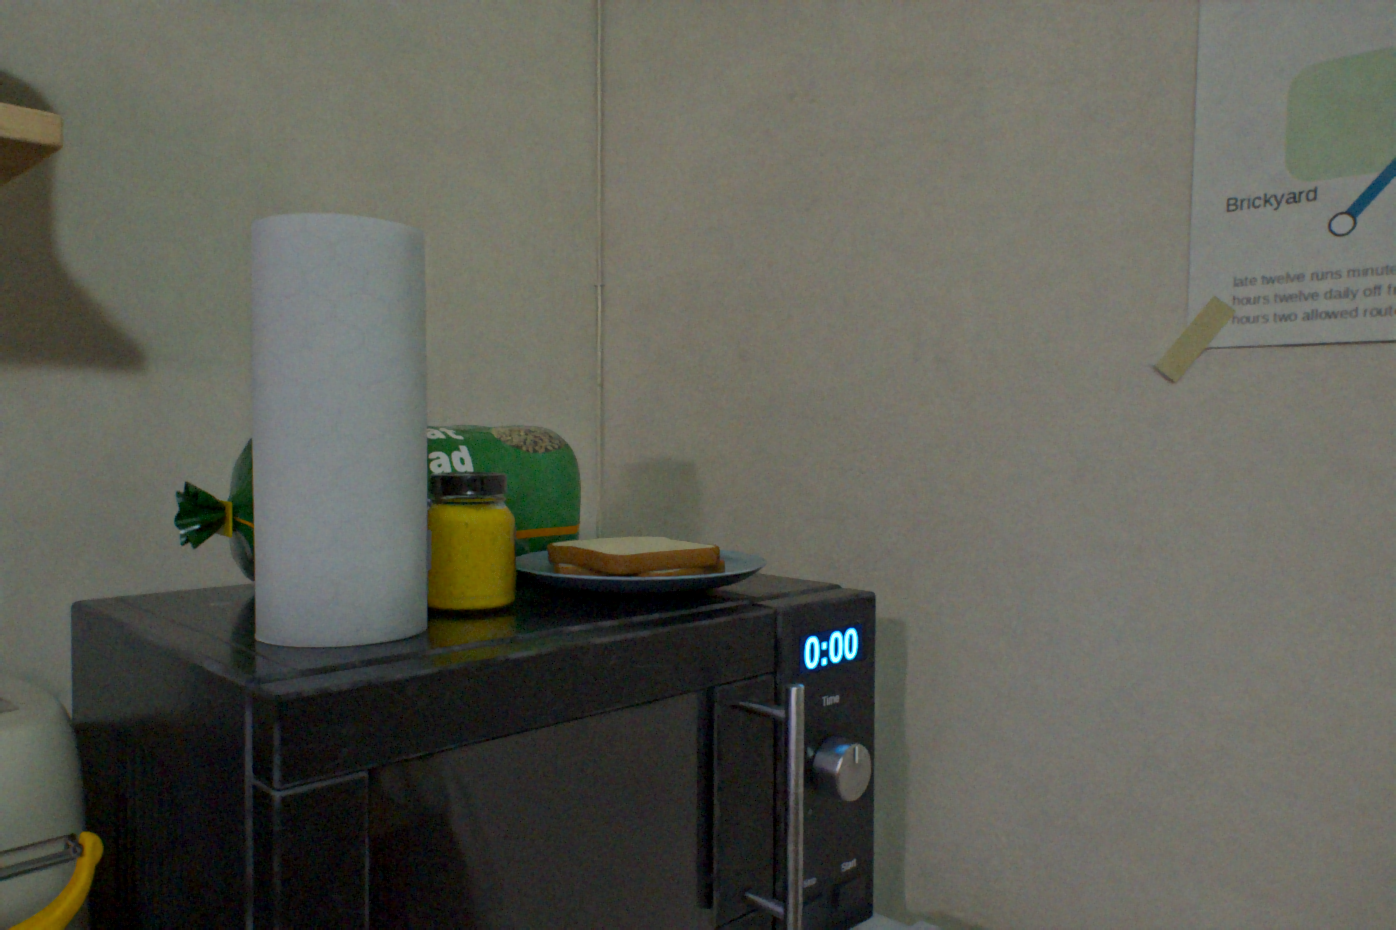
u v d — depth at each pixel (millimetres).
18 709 496
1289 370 699
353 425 555
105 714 649
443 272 1047
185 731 545
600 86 1176
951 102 872
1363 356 669
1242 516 721
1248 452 717
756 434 1030
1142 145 763
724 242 1056
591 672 585
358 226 552
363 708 490
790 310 997
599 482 1190
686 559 734
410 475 581
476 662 533
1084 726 802
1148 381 763
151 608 676
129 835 617
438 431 790
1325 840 690
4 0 779
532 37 1118
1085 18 791
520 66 1108
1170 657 756
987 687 859
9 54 781
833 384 963
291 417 551
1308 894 698
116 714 633
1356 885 679
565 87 1151
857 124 939
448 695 522
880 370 926
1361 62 666
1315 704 692
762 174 1018
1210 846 740
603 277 1188
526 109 1115
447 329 1052
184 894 550
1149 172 760
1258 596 715
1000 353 845
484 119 1077
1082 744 804
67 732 496
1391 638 662
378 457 563
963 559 872
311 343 549
